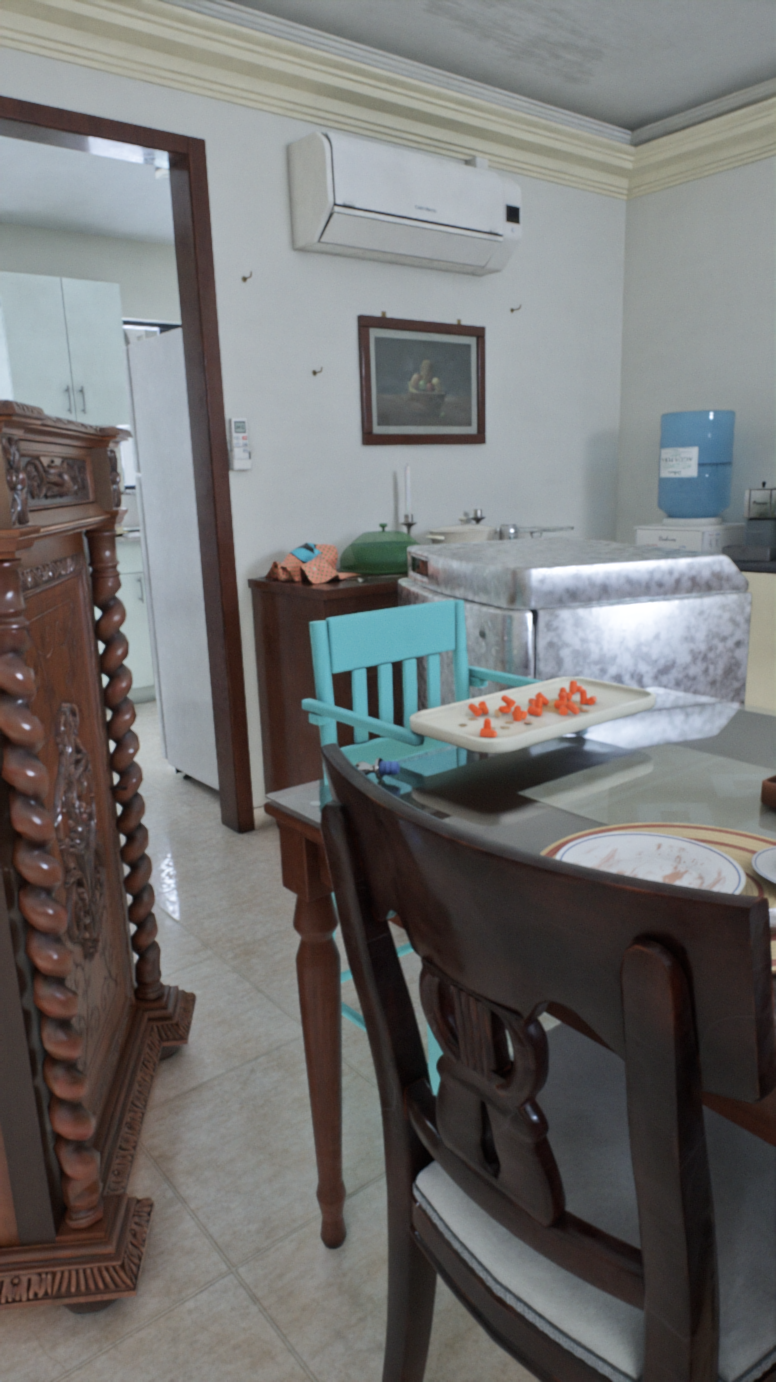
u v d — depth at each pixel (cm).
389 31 268.0
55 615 141.2
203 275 263.1
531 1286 81.2
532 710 139.7
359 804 78.8
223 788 308.1
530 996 67.7
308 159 266.4
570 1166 91.3
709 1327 69.4
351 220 270.5
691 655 208.4
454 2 252.6
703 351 354.8
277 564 283.1
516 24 266.3
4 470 103.3
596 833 106.9
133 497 516.2
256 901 256.2
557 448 369.8
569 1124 96.8
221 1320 129.4
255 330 277.4
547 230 345.7
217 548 281.7
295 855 123.3
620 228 370.8
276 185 273.5
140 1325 129.0
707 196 342.6
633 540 396.1
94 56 233.4
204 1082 180.3
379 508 318.5
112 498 160.5
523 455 358.3
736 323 342.3
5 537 104.1
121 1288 126.4
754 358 339.2
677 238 355.1
